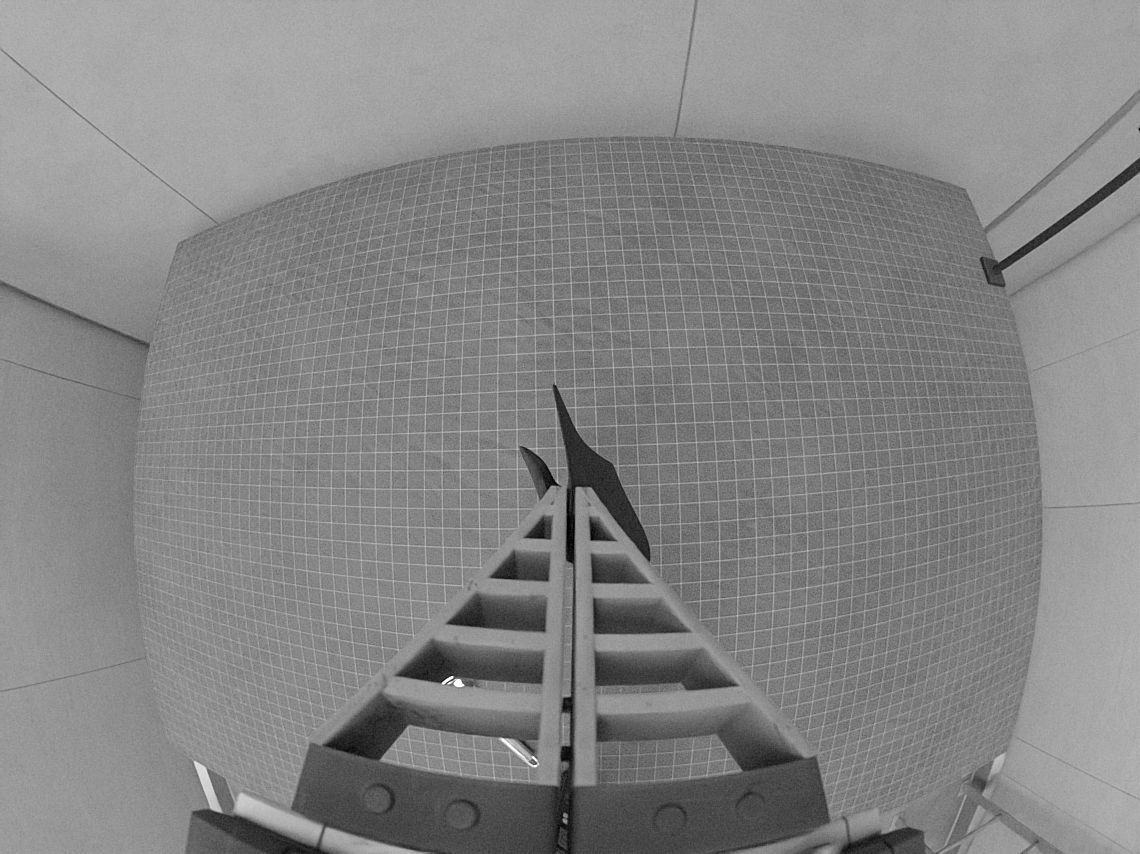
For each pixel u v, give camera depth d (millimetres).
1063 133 315
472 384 583
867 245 561
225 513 594
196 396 640
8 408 628
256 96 470
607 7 418
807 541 505
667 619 77
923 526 484
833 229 571
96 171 439
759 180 597
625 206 607
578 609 75
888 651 459
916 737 418
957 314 525
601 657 68
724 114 623
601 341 575
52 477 826
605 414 559
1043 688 732
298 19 354
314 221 670
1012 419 483
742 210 590
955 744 396
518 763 490
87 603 891
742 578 507
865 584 483
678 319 570
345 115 579
